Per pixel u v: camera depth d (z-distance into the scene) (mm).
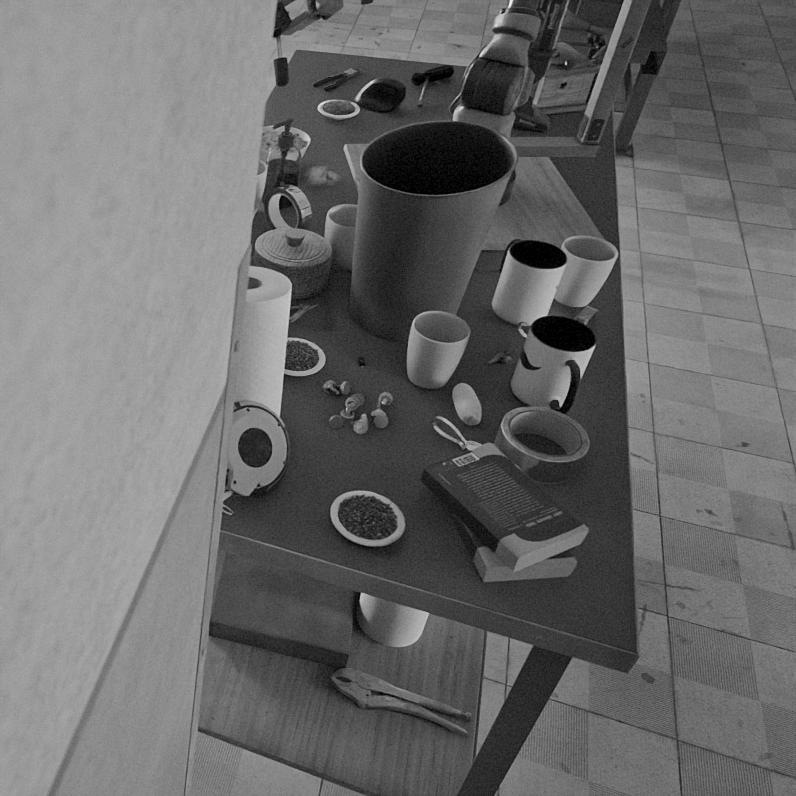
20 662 475
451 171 1503
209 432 866
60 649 543
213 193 645
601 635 1082
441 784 1553
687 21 4468
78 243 411
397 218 1345
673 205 3228
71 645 565
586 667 1909
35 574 464
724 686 1858
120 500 597
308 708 1672
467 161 1482
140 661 804
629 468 1276
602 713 1831
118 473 576
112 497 576
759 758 1744
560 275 1464
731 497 2225
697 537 2141
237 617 1771
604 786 1723
